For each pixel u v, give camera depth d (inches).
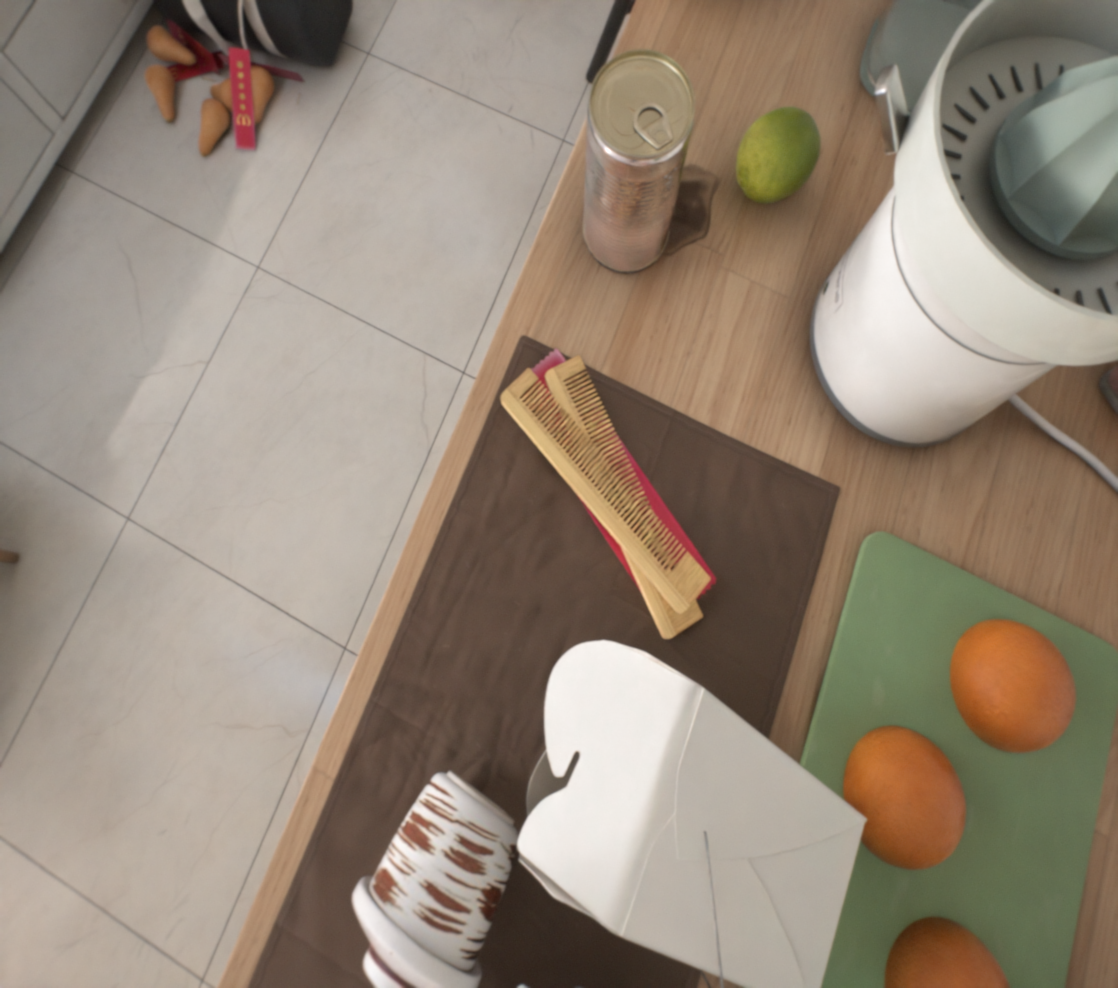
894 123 12.27
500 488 17.73
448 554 17.39
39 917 46.79
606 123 15.21
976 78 12.67
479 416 18.24
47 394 55.79
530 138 59.70
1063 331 10.79
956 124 12.51
